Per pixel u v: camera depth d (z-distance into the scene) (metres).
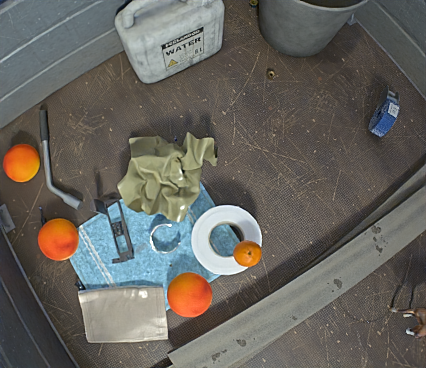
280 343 0.688
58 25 0.631
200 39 0.735
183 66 0.807
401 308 0.703
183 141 0.789
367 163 0.781
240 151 0.785
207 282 0.689
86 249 0.726
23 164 0.722
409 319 0.696
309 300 0.668
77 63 0.779
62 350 0.663
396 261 0.728
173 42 0.693
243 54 0.845
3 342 0.501
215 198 0.759
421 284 0.715
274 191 0.764
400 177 0.774
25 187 0.762
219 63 0.838
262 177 0.771
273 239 0.740
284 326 0.656
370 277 0.720
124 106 0.809
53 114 0.805
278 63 0.840
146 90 0.819
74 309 0.700
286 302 0.667
